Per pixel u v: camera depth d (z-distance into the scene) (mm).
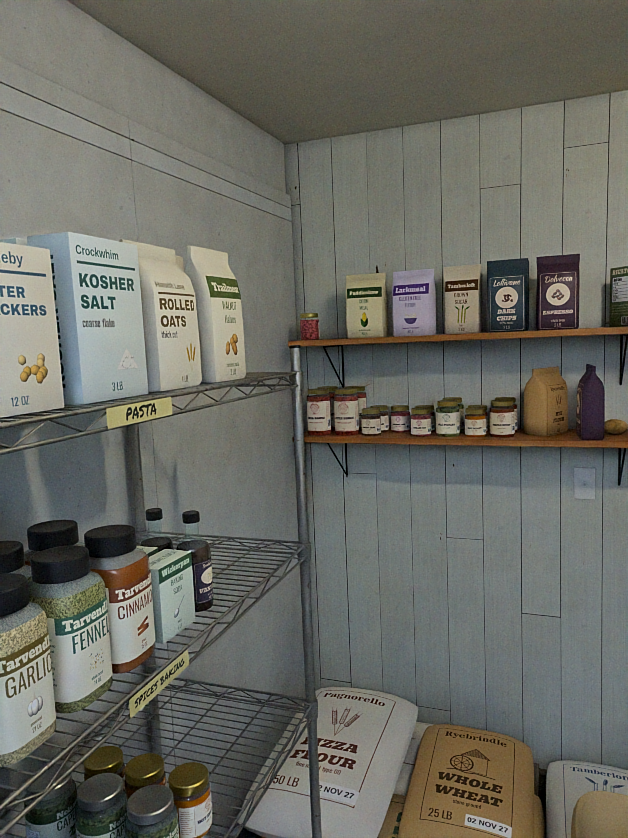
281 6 1562
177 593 1071
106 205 1592
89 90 1568
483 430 2330
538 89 2182
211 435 2069
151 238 1765
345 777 1980
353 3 1563
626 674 2481
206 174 2035
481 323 2389
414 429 2402
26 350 766
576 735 2574
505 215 2414
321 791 1937
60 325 853
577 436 2261
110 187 1606
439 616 2701
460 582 2652
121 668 951
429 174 2486
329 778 1977
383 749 2111
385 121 2429
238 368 1260
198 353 1129
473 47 1834
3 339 736
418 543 2691
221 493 2131
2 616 756
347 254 2634
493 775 2005
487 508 2575
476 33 1750
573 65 1998
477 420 2319
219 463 2118
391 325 2611
